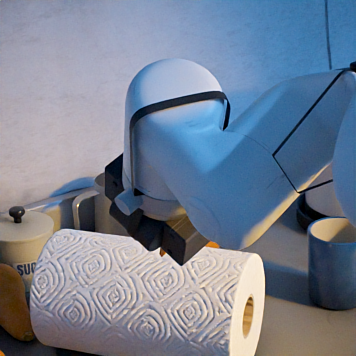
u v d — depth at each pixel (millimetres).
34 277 1025
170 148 677
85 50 1293
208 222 666
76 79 1299
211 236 676
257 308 1051
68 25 1266
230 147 670
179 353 983
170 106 680
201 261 993
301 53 1533
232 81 1465
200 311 962
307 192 1366
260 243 1328
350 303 1145
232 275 970
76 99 1309
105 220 1282
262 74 1498
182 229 800
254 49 1472
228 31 1430
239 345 991
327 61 1574
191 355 978
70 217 1337
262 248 1314
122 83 1346
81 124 1327
